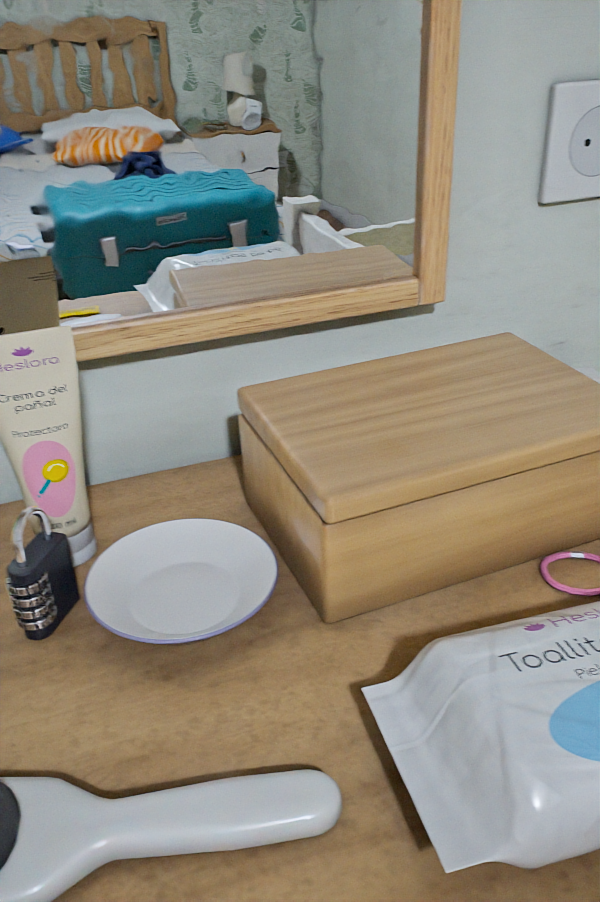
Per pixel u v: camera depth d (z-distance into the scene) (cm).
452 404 47.7
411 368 52.3
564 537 48.6
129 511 54.7
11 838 31.6
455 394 48.8
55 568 43.9
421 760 33.3
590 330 68.6
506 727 30.7
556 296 65.6
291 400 48.9
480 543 45.9
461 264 61.2
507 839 29.2
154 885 31.8
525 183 59.7
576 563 48.2
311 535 42.8
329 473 41.5
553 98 56.6
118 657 42.8
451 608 45.1
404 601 45.8
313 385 50.6
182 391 58.4
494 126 56.7
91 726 38.8
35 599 42.4
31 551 43.4
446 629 43.7
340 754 36.9
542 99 56.9
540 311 65.8
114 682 41.2
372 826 33.7
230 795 33.1
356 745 37.3
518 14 53.5
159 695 40.3
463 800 31.1
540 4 53.6
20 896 30.3
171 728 38.5
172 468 59.5
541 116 57.5
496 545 46.6
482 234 60.5
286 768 36.3
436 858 32.4
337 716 38.8
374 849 32.8
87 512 49.2
